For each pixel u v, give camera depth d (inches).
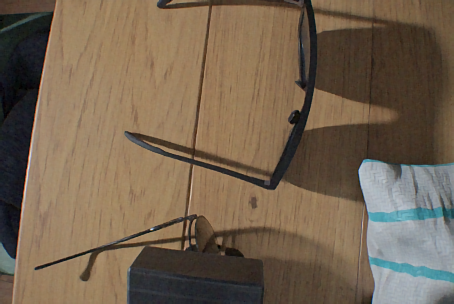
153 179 13.93
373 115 14.33
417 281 11.26
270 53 14.52
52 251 13.58
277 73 14.44
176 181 13.94
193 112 14.22
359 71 14.51
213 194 13.91
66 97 14.21
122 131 14.11
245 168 14.03
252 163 14.05
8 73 22.59
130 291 7.43
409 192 11.26
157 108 14.22
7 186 20.94
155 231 13.73
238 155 14.08
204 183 13.95
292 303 13.53
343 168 14.09
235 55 14.49
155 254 8.15
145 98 14.25
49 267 13.51
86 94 14.24
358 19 14.74
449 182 11.54
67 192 13.83
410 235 11.03
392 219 11.37
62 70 14.33
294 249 13.74
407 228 11.05
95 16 14.58
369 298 13.58
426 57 14.63
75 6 14.62
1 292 41.22
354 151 14.16
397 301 11.58
